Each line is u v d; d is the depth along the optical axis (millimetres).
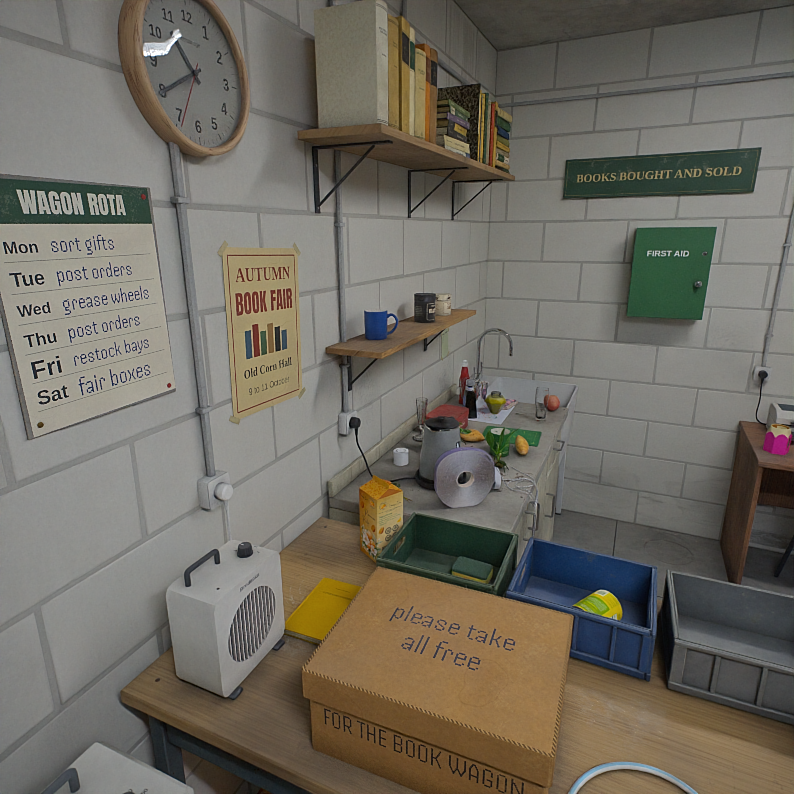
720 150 2683
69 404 945
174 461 1187
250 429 1412
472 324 3176
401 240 2137
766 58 2544
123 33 953
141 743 1198
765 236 2714
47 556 948
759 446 2597
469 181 2549
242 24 1232
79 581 1012
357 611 1056
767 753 966
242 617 1087
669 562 2965
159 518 1166
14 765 944
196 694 1085
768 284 2760
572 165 2966
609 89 2824
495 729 808
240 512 1414
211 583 1054
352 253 1794
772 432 2502
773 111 2581
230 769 1073
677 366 3025
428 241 2397
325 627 1236
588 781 914
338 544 1595
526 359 3366
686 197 2806
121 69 975
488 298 3368
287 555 1542
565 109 2930
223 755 1071
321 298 1652
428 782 881
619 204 2938
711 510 3148
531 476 1940
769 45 2528
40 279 877
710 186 2736
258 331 1390
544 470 2307
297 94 1436
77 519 991
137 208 1025
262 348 1413
